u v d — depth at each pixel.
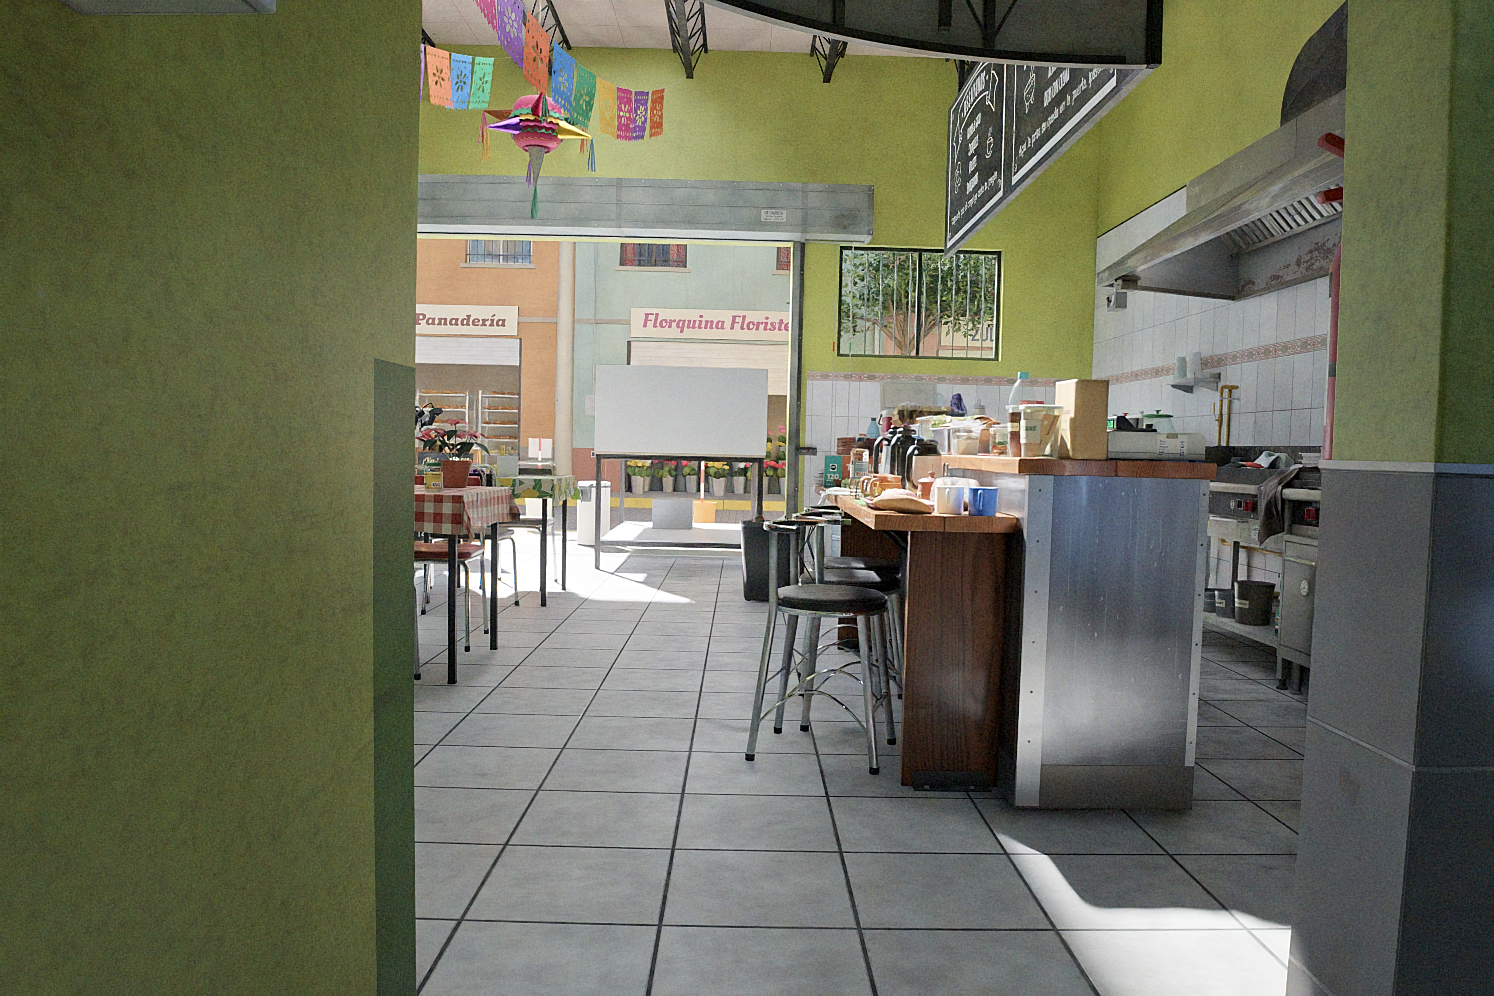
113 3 0.608
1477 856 1.149
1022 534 2.782
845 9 3.292
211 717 0.820
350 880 1.129
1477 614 1.132
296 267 0.960
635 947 1.961
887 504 2.903
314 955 1.030
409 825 1.337
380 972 1.229
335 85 1.034
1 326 0.569
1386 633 1.203
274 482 0.927
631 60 8.632
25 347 0.590
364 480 1.154
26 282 0.588
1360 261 1.284
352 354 1.107
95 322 0.656
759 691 3.166
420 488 4.427
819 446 8.843
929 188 8.736
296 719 0.984
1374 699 1.222
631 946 1.965
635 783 2.931
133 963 0.709
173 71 0.735
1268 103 5.849
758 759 3.190
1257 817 2.743
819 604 3.081
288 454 0.955
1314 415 5.321
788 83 8.663
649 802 2.777
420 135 8.640
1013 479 2.889
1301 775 3.118
